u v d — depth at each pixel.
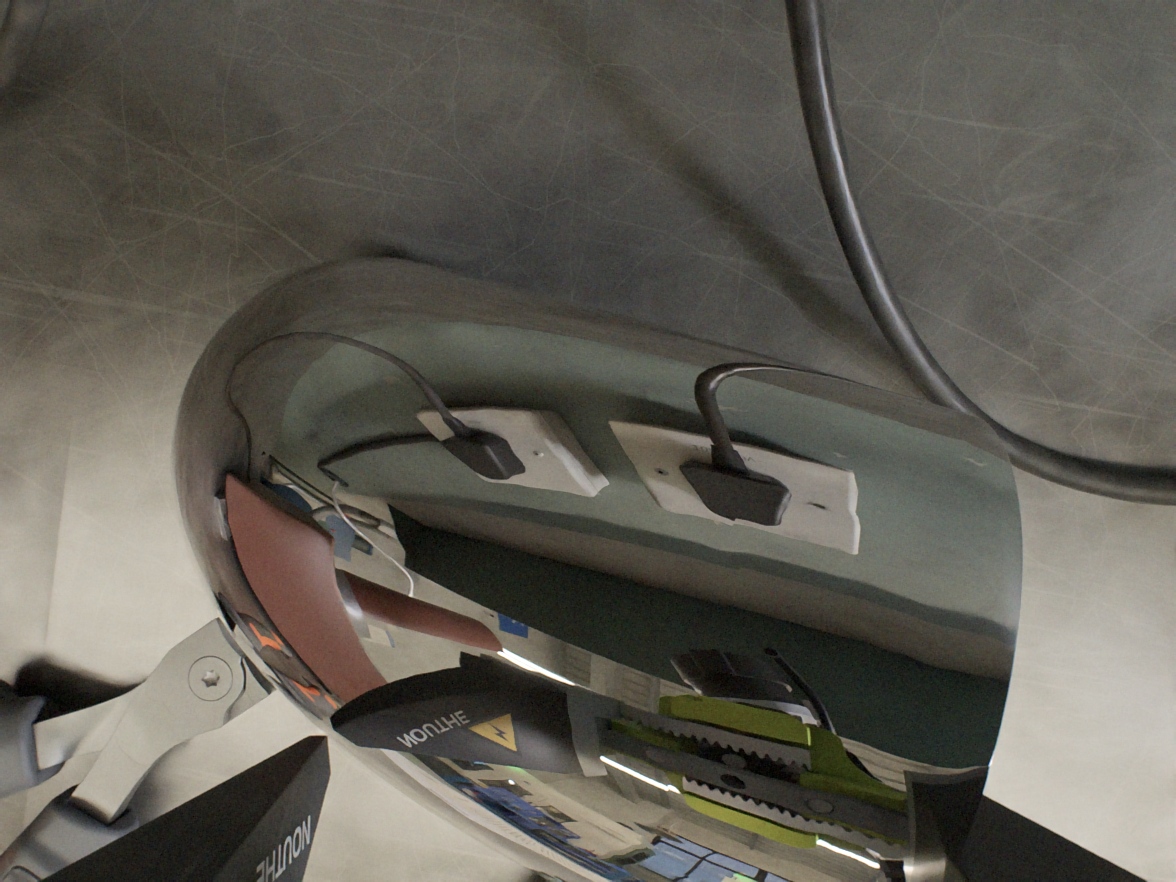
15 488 0.235
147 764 0.226
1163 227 0.210
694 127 0.215
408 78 0.218
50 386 0.232
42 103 0.225
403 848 0.238
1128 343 0.213
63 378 0.231
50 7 0.222
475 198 0.220
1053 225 0.211
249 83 0.221
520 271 0.221
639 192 0.217
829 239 0.215
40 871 0.220
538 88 0.216
